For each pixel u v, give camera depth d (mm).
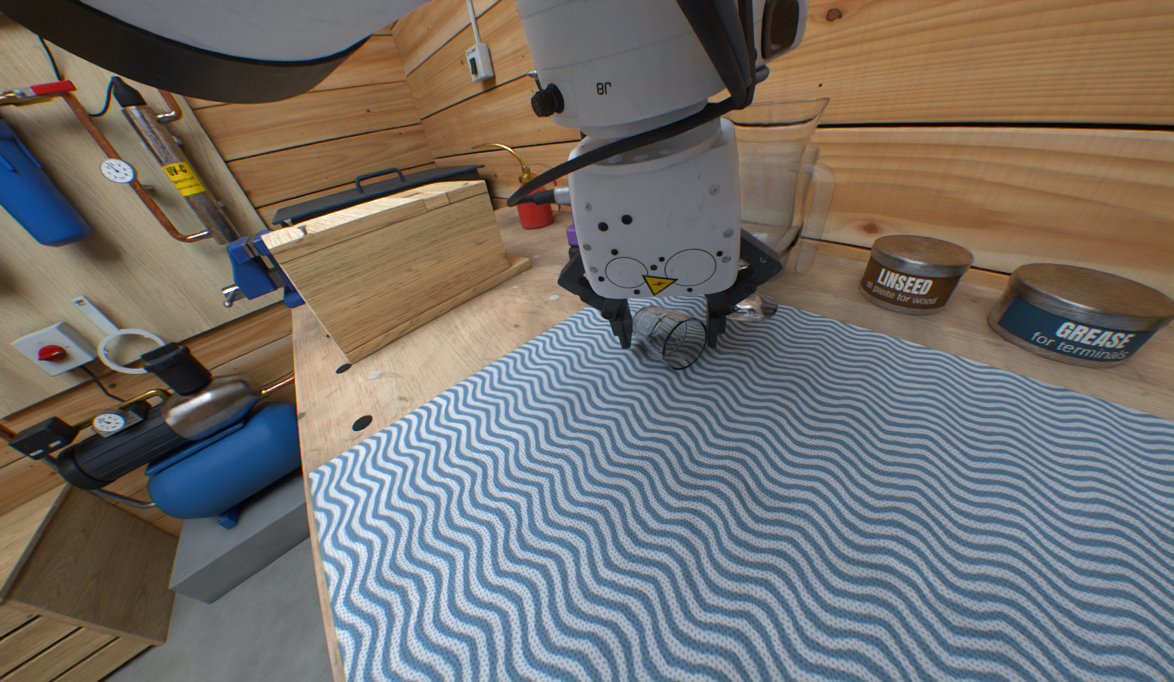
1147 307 180
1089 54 200
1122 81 194
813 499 169
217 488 852
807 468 184
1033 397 195
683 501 180
